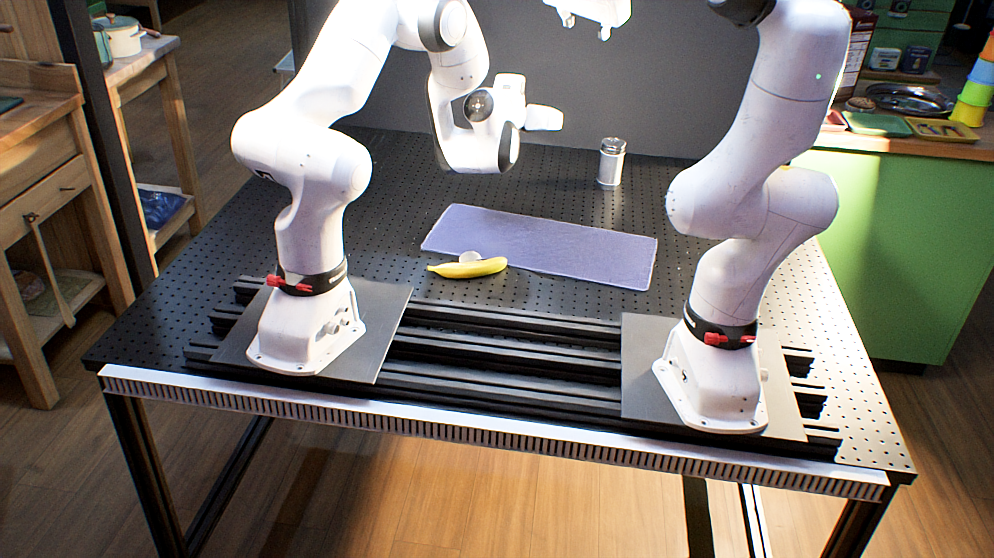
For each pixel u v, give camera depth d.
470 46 1.360
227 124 4.419
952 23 6.375
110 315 2.843
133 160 3.933
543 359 1.315
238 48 5.638
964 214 2.323
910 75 3.848
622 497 2.210
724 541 2.094
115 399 1.405
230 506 2.127
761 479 1.201
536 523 2.120
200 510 1.845
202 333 1.400
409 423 1.253
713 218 1.058
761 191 1.047
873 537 2.124
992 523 2.182
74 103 2.347
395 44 1.290
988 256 2.391
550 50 2.039
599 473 2.284
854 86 2.439
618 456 1.217
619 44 2.002
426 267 1.620
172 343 1.373
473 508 2.155
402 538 2.061
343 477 2.232
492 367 1.343
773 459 1.195
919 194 2.308
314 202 1.145
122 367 1.317
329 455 2.301
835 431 1.202
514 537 2.078
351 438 2.364
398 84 2.162
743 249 1.146
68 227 2.708
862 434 1.246
